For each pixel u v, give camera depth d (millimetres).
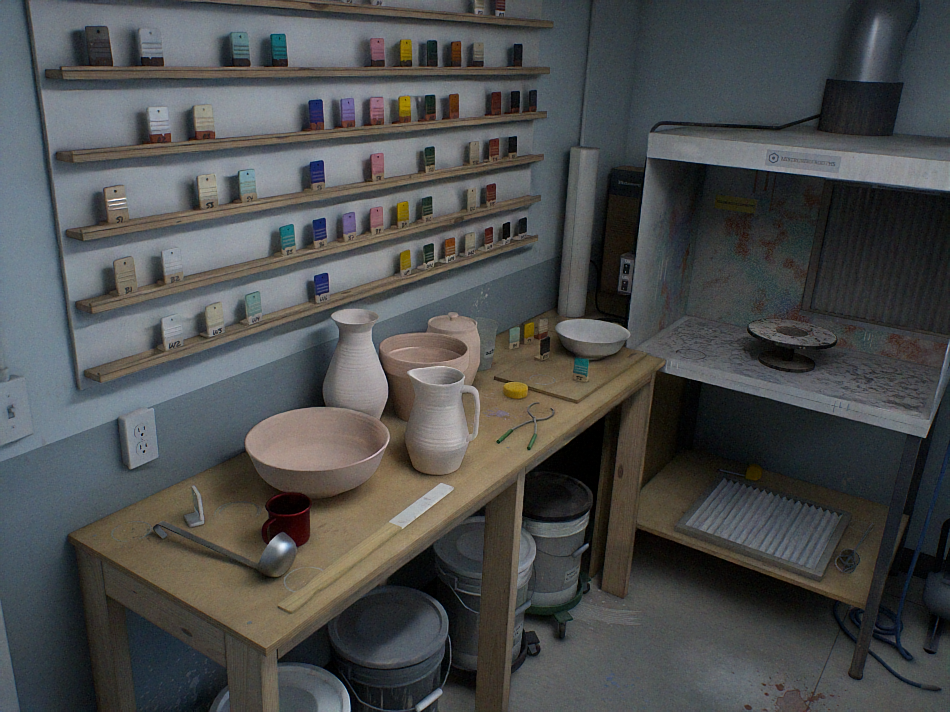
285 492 1852
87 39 1428
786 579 2758
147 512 1754
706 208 3119
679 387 3512
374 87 2094
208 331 1786
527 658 2731
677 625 2920
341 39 1964
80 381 1603
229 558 1613
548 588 2817
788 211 2959
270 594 1515
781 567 2797
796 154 2362
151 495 1818
